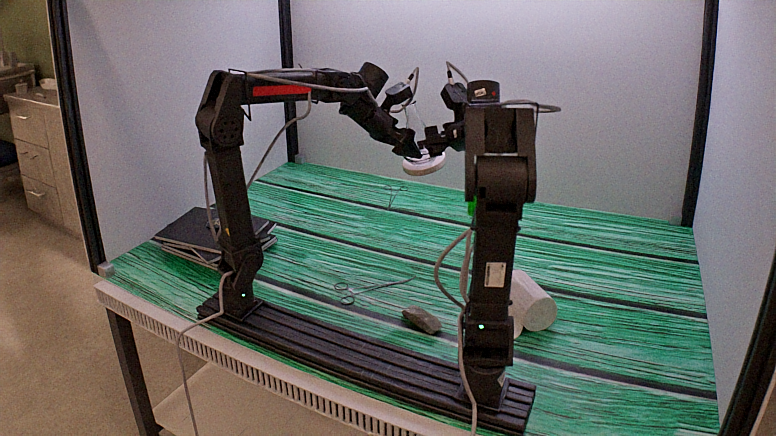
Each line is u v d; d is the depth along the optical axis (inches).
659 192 49.21
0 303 79.85
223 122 33.34
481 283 26.11
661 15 46.42
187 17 53.32
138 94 48.33
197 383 54.14
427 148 41.85
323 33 65.69
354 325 37.15
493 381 27.04
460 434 26.85
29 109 99.09
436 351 33.92
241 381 54.68
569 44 51.34
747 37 31.66
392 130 43.69
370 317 38.02
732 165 33.31
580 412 27.29
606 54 49.68
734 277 28.40
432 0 57.79
